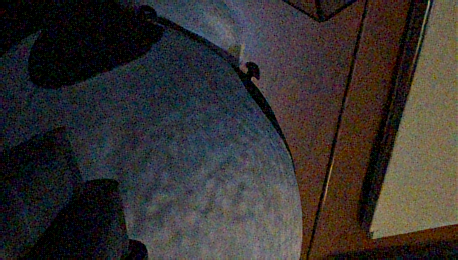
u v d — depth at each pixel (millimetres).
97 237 108
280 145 290
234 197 228
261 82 551
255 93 306
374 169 673
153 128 222
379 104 633
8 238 79
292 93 573
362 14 572
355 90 609
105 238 111
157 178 214
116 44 251
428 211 707
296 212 275
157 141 219
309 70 570
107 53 245
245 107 260
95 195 126
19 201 86
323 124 608
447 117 650
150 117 225
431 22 579
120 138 219
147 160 215
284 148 296
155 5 288
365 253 731
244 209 230
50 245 104
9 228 80
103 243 109
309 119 597
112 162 215
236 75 303
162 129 223
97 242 106
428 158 665
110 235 115
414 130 634
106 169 213
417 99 616
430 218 715
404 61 613
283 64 553
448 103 641
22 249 85
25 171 92
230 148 234
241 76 314
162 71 249
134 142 218
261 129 260
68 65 240
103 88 231
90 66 238
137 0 290
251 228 232
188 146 223
